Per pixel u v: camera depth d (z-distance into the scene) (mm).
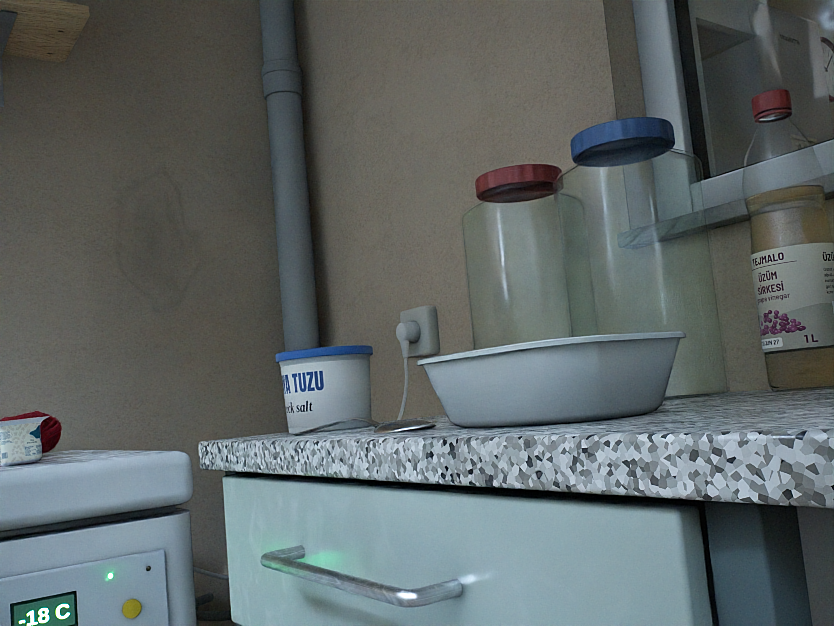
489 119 1280
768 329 769
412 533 553
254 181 1748
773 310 762
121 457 898
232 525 820
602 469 399
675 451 364
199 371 1623
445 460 506
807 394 653
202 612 1337
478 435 492
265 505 753
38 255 1482
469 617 503
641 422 472
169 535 906
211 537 1592
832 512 400
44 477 839
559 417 529
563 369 519
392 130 1510
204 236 1667
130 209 1589
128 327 1556
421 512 544
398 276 1502
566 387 522
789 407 487
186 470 922
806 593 369
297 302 1665
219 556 1595
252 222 1732
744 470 335
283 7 1734
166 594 890
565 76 1143
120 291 1556
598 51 1092
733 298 930
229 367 1660
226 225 1698
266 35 1730
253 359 1692
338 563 640
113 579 862
